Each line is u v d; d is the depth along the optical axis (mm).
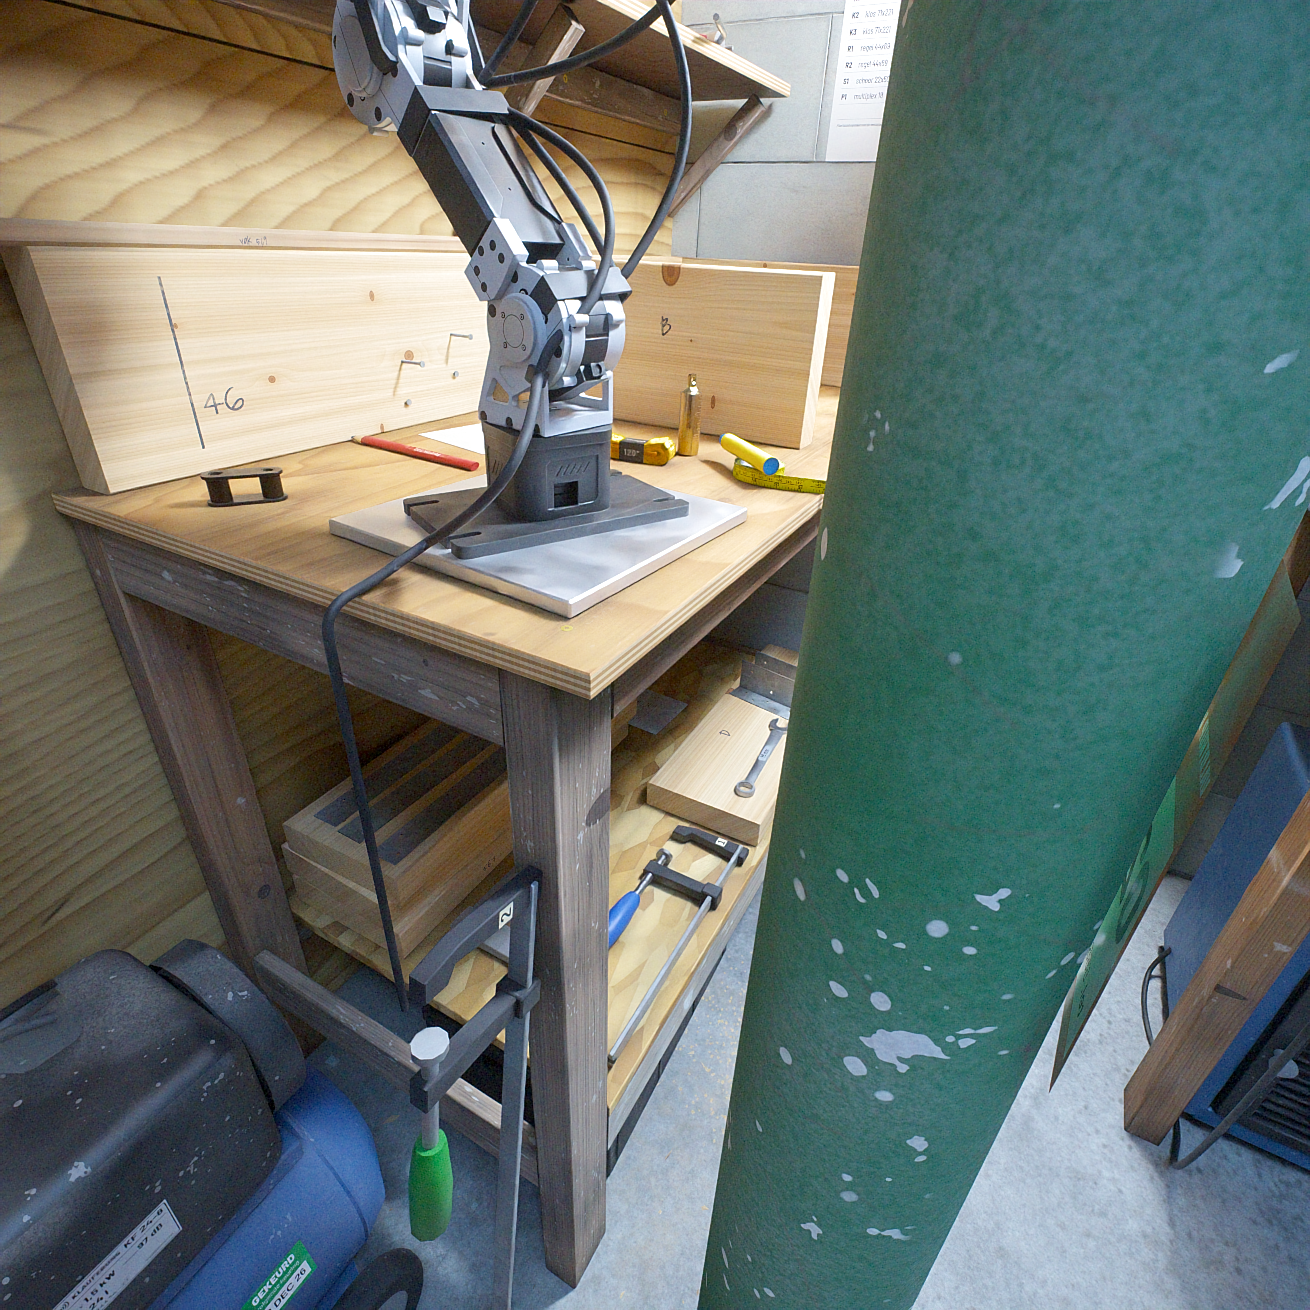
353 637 529
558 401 565
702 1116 1033
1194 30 60
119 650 736
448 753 1072
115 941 826
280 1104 645
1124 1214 948
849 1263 163
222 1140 568
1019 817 98
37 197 595
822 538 112
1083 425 74
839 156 1250
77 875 769
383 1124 1007
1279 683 1256
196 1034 565
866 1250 158
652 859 1094
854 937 120
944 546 87
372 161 843
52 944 766
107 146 626
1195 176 63
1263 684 84
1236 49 59
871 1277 164
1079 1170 992
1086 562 81
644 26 514
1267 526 80
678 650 604
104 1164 492
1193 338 69
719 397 929
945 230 77
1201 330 68
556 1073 653
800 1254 168
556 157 1103
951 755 97
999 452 80
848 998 126
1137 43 62
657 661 572
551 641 451
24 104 573
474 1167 965
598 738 518
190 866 884
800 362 862
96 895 793
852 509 99
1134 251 67
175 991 604
